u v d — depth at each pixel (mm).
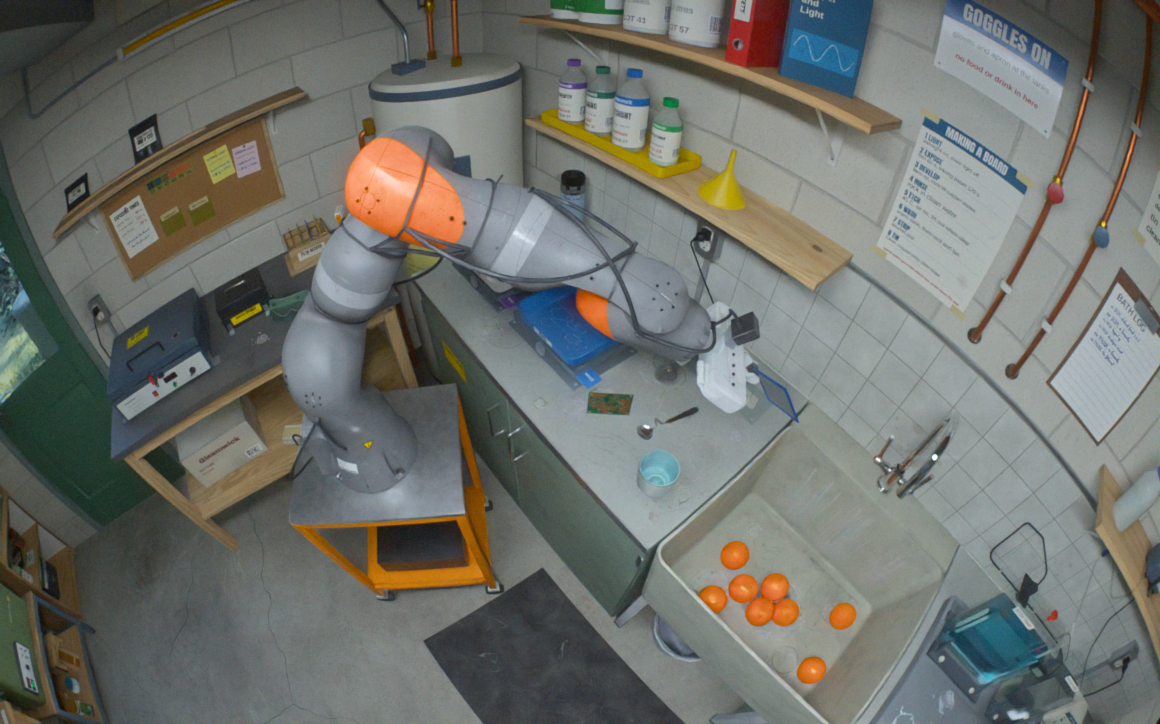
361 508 999
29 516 953
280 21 1014
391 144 534
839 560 1084
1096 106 236
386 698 1280
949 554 807
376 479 1011
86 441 1232
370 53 1322
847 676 784
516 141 1455
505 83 1246
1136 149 186
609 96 1083
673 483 909
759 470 1149
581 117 1217
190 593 1387
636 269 614
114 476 1435
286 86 1198
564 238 612
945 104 526
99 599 1171
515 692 1349
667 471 982
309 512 975
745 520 1235
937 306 733
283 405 1764
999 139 464
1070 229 399
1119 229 291
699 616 838
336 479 1044
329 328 784
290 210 1521
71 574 1153
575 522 1246
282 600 1477
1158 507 234
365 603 1533
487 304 1345
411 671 1370
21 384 838
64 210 775
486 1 1404
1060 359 496
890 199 730
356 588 1570
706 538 1202
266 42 1034
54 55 407
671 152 1024
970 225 596
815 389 1112
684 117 1063
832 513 1062
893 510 911
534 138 1627
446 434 1154
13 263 645
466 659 1424
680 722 1267
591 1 881
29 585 710
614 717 1290
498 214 586
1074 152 328
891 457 965
